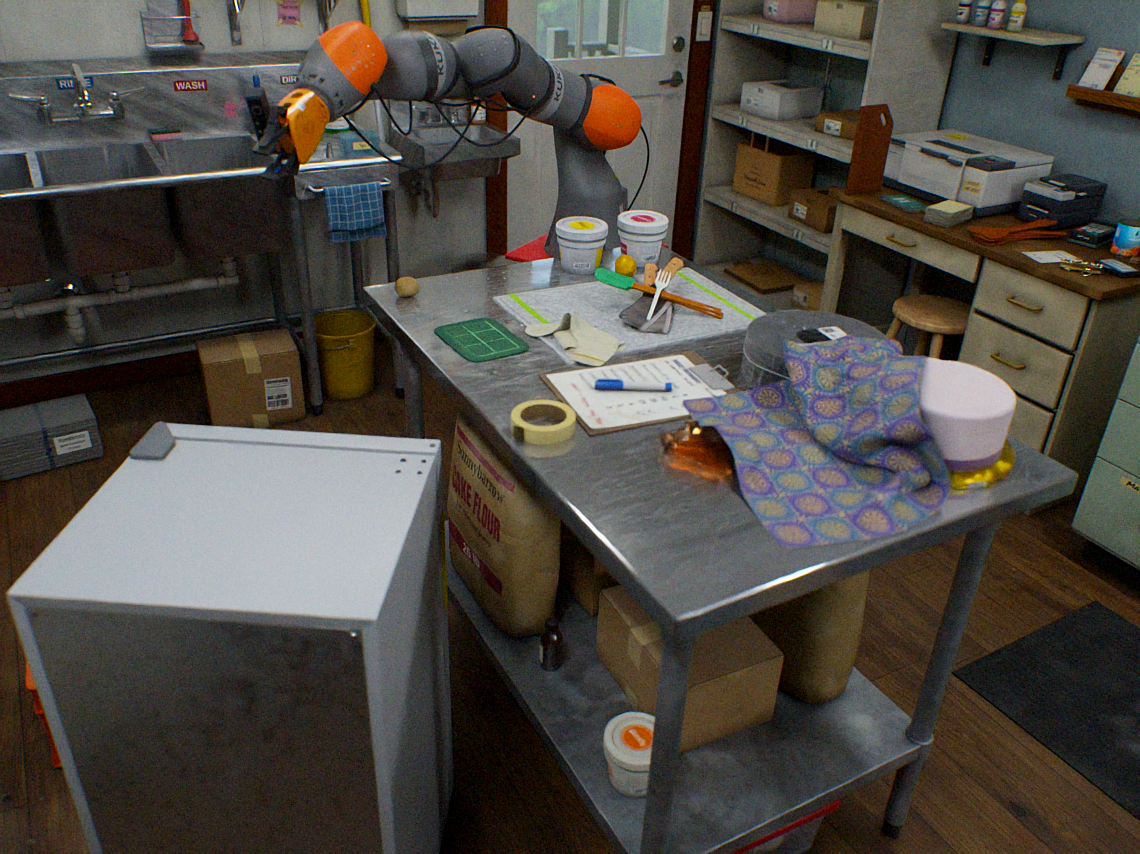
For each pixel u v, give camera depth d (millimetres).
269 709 1293
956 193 3170
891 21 3284
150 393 3489
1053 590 2666
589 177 2473
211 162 3235
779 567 1251
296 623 1214
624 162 4168
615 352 1801
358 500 1431
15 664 2286
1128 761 2137
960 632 1669
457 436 2055
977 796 2044
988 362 2969
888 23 3282
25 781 1995
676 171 4317
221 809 1402
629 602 1871
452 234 3911
